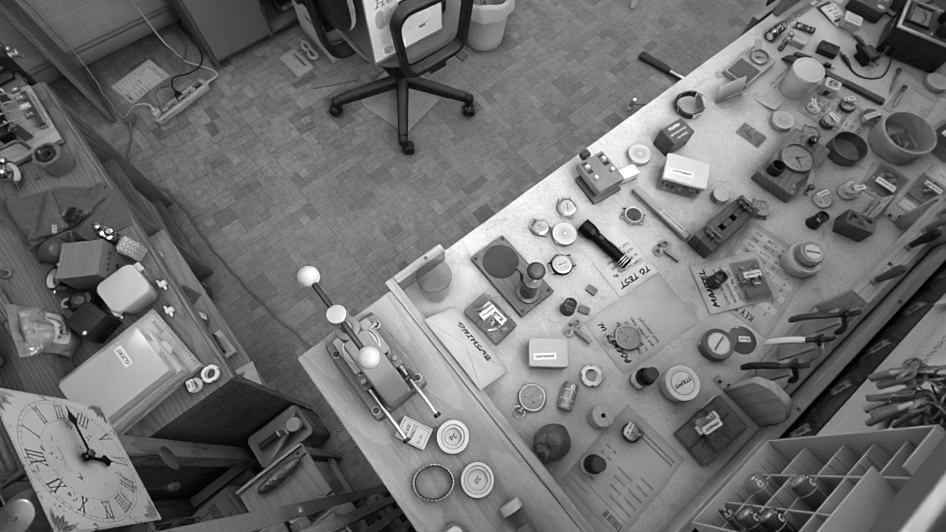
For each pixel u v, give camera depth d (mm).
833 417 803
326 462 1712
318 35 1763
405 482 810
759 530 608
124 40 2341
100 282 1174
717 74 1212
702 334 966
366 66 2359
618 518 846
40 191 1308
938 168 1124
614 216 1061
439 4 1703
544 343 914
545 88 2340
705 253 1014
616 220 1057
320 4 1595
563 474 869
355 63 2364
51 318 1119
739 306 990
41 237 1246
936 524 381
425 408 854
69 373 1139
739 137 1146
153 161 2135
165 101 2252
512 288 981
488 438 839
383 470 816
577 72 2381
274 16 2379
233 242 2006
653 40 2469
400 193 2110
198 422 1205
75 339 1139
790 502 643
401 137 2088
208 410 1191
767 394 823
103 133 2180
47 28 2118
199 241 2004
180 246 1735
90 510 693
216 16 2128
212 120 2221
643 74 2387
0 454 904
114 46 2332
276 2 2403
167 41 2381
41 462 672
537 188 1081
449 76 2350
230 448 1412
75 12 2140
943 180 1115
